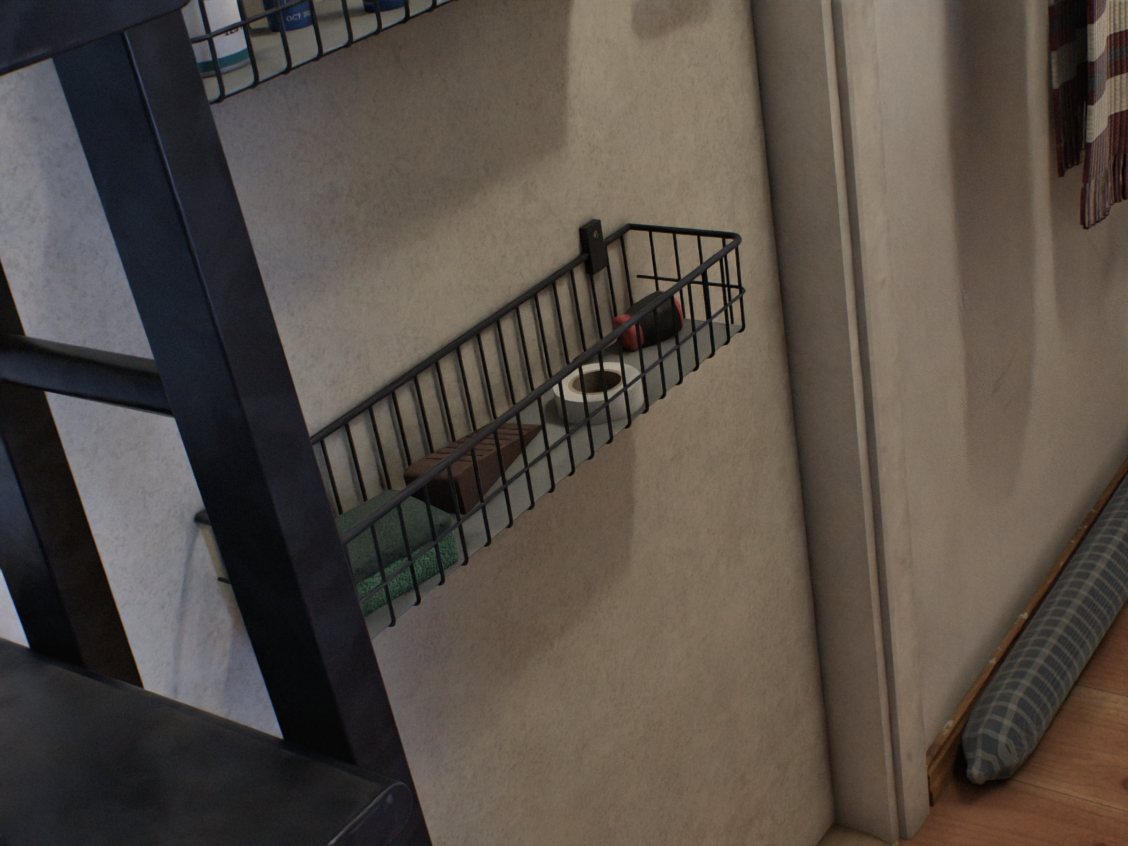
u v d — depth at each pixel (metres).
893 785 1.687
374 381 1.012
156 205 0.458
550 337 1.163
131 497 0.863
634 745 1.351
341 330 0.980
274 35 0.850
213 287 0.466
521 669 1.195
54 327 0.806
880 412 1.485
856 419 1.472
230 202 0.468
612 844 1.345
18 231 0.781
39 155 0.784
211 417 0.491
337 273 0.969
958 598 1.766
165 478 0.881
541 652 1.214
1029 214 1.772
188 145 0.453
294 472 0.500
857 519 1.527
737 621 1.474
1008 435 1.823
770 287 1.431
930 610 1.700
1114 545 2.018
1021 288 1.786
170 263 0.467
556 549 1.210
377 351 1.010
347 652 0.529
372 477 1.024
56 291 0.804
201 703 0.929
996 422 1.783
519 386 1.140
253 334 0.480
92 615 0.619
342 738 0.535
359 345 0.995
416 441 1.055
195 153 0.455
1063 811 1.720
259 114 0.899
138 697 0.584
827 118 1.342
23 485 0.583
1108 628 1.943
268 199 0.914
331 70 0.940
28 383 0.551
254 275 0.478
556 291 1.153
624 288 1.234
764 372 1.445
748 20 1.330
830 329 1.441
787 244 1.425
